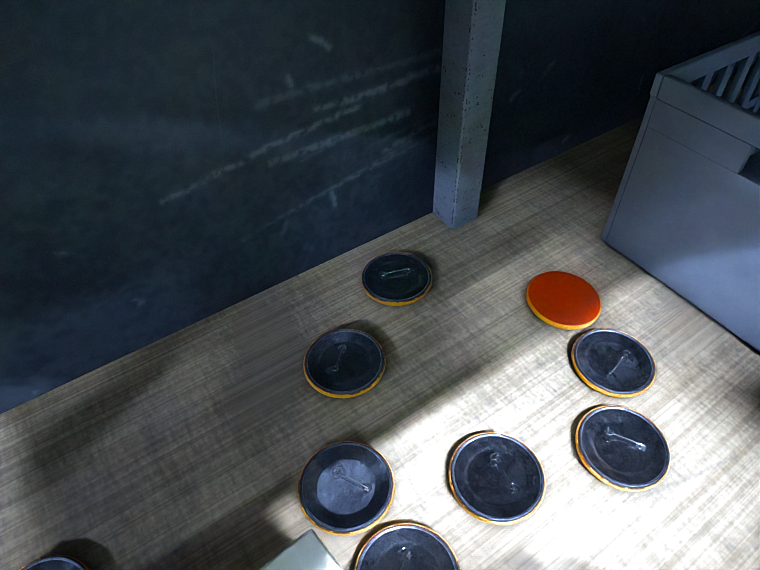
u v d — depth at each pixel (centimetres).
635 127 78.4
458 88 51.9
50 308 48.9
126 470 43.9
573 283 56.1
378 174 62.6
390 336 53.0
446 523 40.7
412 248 61.4
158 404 48.1
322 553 29.5
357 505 41.2
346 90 53.2
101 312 52.3
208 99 45.8
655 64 82.1
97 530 40.6
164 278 54.3
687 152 48.2
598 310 53.9
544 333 52.9
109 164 44.2
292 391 48.9
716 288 51.5
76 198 44.3
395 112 58.5
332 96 52.7
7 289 45.5
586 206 66.1
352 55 51.2
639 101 85.8
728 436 45.0
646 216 54.8
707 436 45.1
